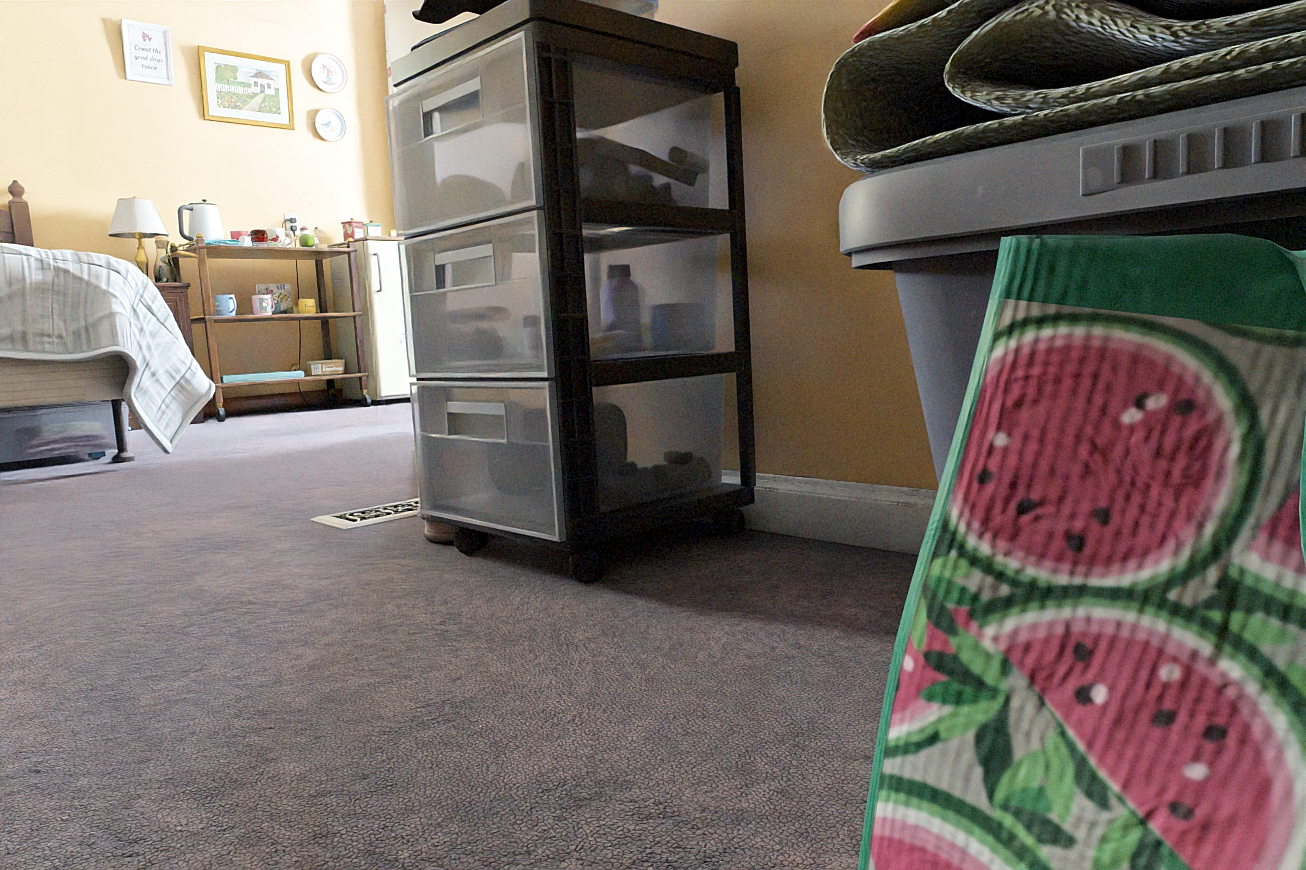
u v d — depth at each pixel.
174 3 4.256
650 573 1.100
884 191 0.450
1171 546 0.257
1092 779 0.246
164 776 0.635
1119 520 0.267
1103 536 0.269
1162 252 0.273
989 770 0.268
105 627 1.001
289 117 4.633
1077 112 0.389
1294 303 0.254
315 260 4.709
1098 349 0.279
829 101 0.479
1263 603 0.239
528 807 0.566
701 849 0.509
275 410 4.656
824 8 1.138
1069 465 0.279
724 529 1.256
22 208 3.827
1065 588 0.272
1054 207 0.388
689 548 1.215
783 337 1.248
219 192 4.432
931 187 0.431
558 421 1.018
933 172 0.431
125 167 4.148
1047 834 0.249
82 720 0.743
